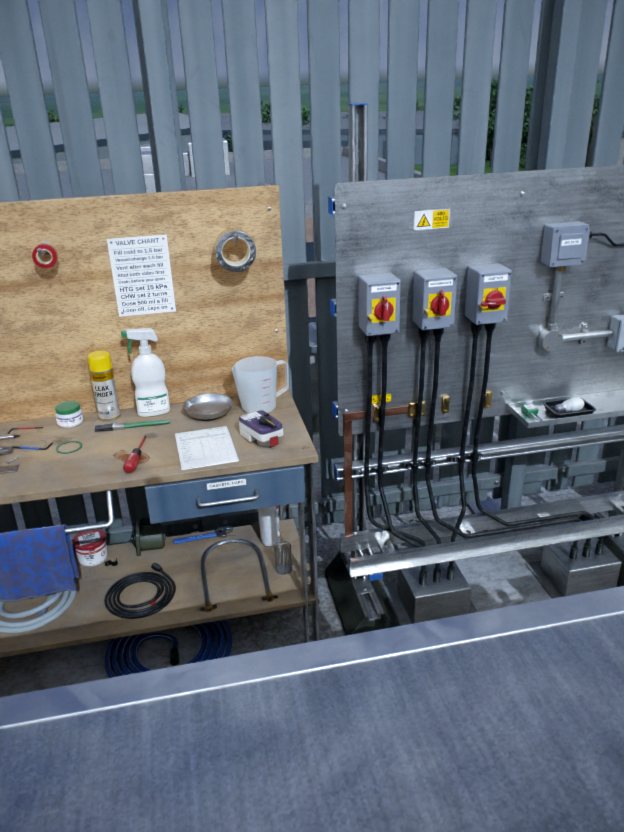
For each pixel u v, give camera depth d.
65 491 1.716
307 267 2.248
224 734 0.673
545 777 0.622
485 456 2.302
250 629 2.379
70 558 1.793
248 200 1.924
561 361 2.176
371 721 0.681
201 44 1.940
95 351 1.997
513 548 2.294
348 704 0.700
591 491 3.074
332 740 0.663
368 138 2.142
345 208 1.823
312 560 2.042
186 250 1.948
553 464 2.851
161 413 2.063
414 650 0.760
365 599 2.381
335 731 0.672
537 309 2.078
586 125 2.267
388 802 0.605
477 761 0.638
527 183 1.903
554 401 2.196
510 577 2.577
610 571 2.442
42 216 1.833
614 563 2.430
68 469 1.797
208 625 2.386
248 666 0.746
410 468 2.237
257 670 0.741
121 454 1.860
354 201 1.826
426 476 2.247
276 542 2.293
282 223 2.200
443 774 0.628
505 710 0.688
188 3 1.892
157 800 0.614
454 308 1.925
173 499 1.787
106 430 1.982
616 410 2.175
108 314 1.980
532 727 0.669
